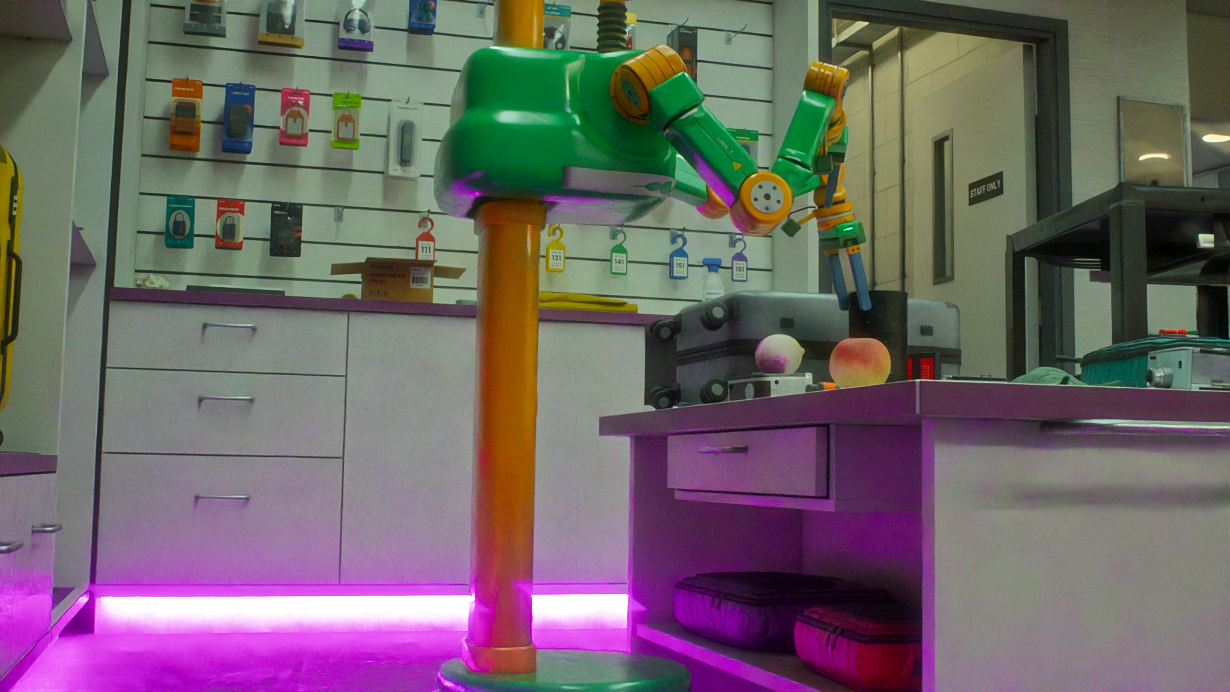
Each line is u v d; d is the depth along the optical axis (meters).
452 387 3.763
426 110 4.264
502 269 1.863
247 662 3.081
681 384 2.661
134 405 3.518
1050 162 4.939
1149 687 1.640
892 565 2.414
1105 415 1.597
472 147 1.802
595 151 1.839
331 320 3.685
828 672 1.952
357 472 3.667
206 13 3.959
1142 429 1.527
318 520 3.626
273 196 4.104
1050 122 4.949
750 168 1.784
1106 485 1.648
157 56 4.043
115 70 3.533
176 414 3.547
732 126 4.559
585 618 3.879
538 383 3.834
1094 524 1.638
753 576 2.421
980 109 5.361
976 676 1.574
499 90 1.824
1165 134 5.076
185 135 3.929
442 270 3.871
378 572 3.658
